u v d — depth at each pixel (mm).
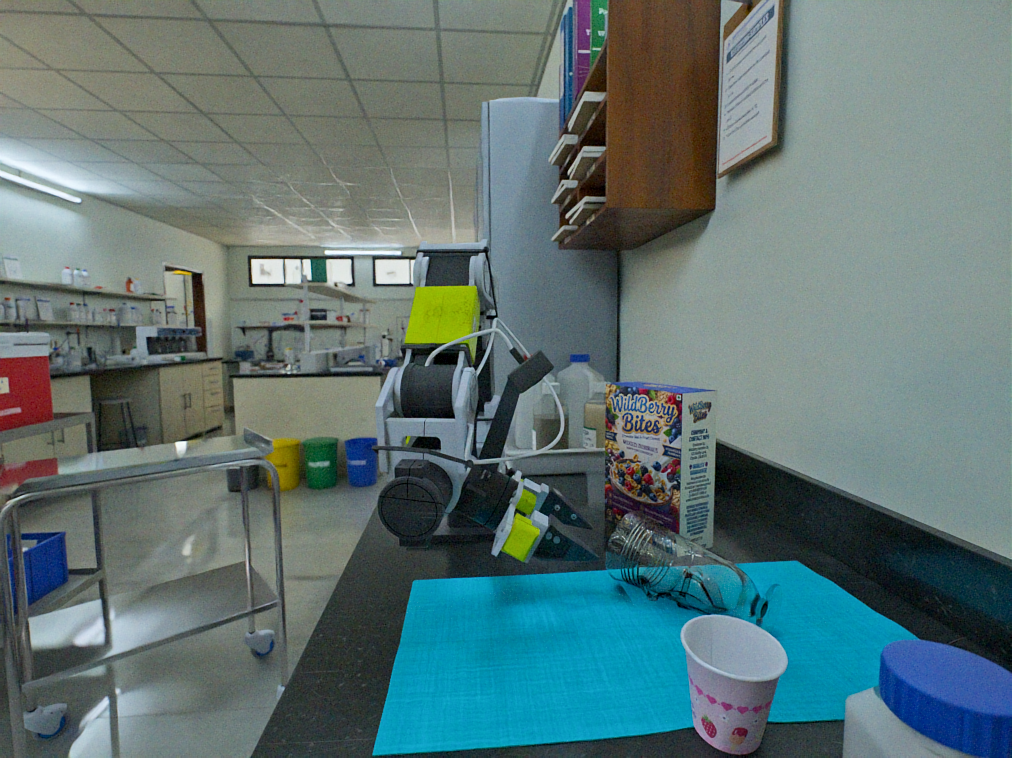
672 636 451
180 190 4919
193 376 5686
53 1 2127
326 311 4168
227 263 8063
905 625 476
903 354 537
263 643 1854
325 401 4154
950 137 482
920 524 510
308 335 4142
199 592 1589
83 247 4990
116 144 3723
